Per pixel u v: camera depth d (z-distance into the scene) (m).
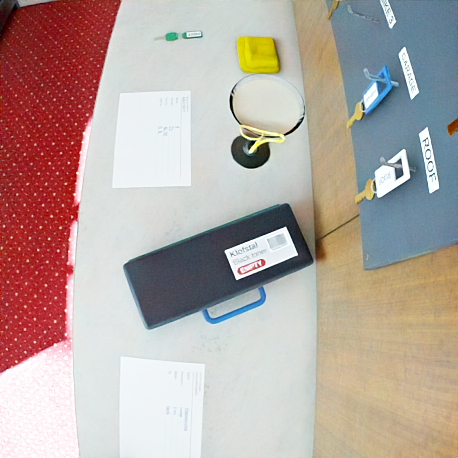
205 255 0.597
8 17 1.743
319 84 0.654
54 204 1.538
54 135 1.606
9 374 1.346
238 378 0.619
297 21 0.783
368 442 0.399
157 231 0.659
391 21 0.340
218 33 0.771
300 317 0.655
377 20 0.367
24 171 1.552
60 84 1.668
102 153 0.679
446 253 0.297
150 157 0.687
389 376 0.379
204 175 0.691
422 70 0.297
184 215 0.671
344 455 0.461
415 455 0.292
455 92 0.251
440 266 0.305
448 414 0.258
